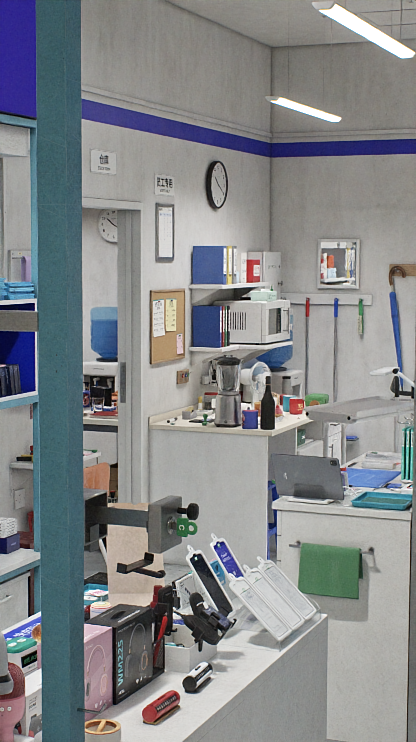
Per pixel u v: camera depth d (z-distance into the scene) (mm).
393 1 7387
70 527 1537
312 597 4545
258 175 8908
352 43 8830
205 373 8162
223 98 8261
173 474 7374
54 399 1525
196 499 7332
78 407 1544
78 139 1518
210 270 7830
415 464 4354
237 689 2902
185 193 7760
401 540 4405
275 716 3129
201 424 7383
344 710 4536
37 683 2560
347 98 8875
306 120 8999
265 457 7152
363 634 4485
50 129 1497
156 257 7396
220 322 7834
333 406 7357
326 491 4535
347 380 9046
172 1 7410
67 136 1493
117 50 6855
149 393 7396
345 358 9038
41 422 1535
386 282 8881
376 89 8794
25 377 5314
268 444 7676
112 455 9398
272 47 9048
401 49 5292
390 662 4457
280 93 9054
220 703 2811
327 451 7142
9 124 5264
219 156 8237
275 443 7658
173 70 7529
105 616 2864
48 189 1505
